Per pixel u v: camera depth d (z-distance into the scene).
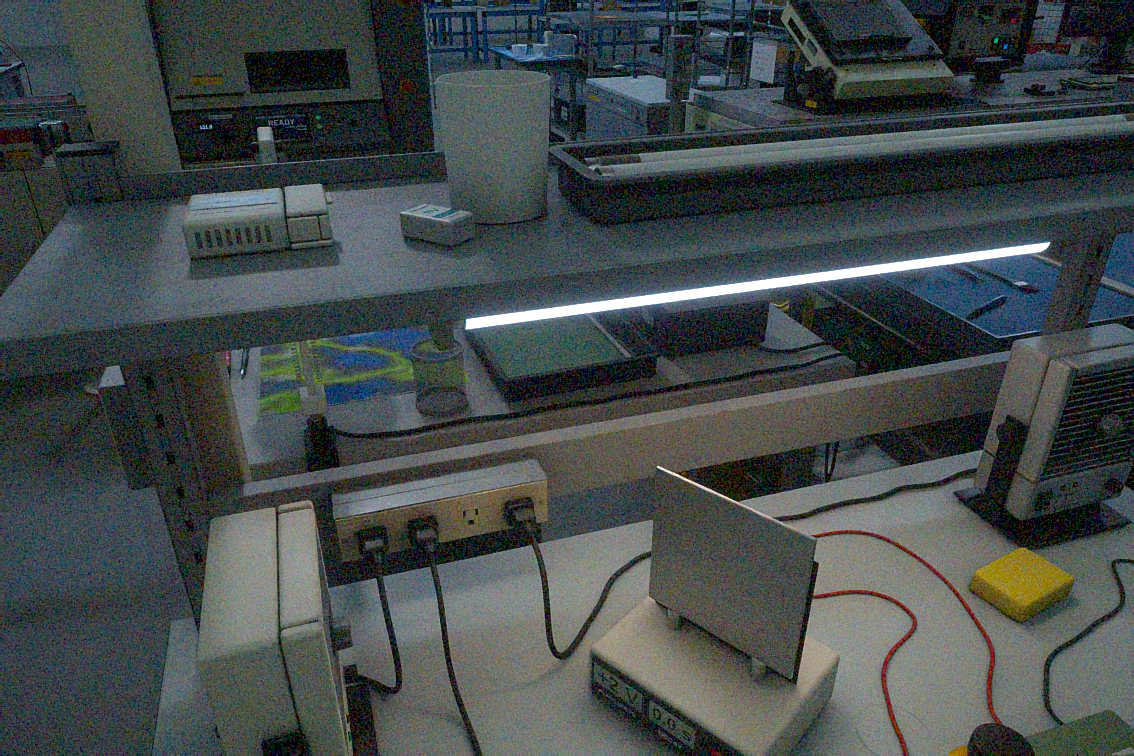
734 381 1.337
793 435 0.986
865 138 0.694
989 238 0.582
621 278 0.505
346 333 0.466
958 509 1.027
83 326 0.426
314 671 0.550
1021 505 0.949
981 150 0.633
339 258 0.517
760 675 0.709
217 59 3.252
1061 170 0.677
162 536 2.406
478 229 0.569
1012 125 0.736
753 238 0.546
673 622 0.762
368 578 1.143
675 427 0.923
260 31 3.278
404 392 1.312
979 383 1.045
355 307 0.461
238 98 3.301
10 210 3.192
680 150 0.653
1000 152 0.649
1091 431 0.960
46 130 2.811
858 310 1.536
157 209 0.621
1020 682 0.785
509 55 5.895
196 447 0.782
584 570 0.932
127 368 0.705
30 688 1.911
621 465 0.924
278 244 0.526
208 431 0.810
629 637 0.758
